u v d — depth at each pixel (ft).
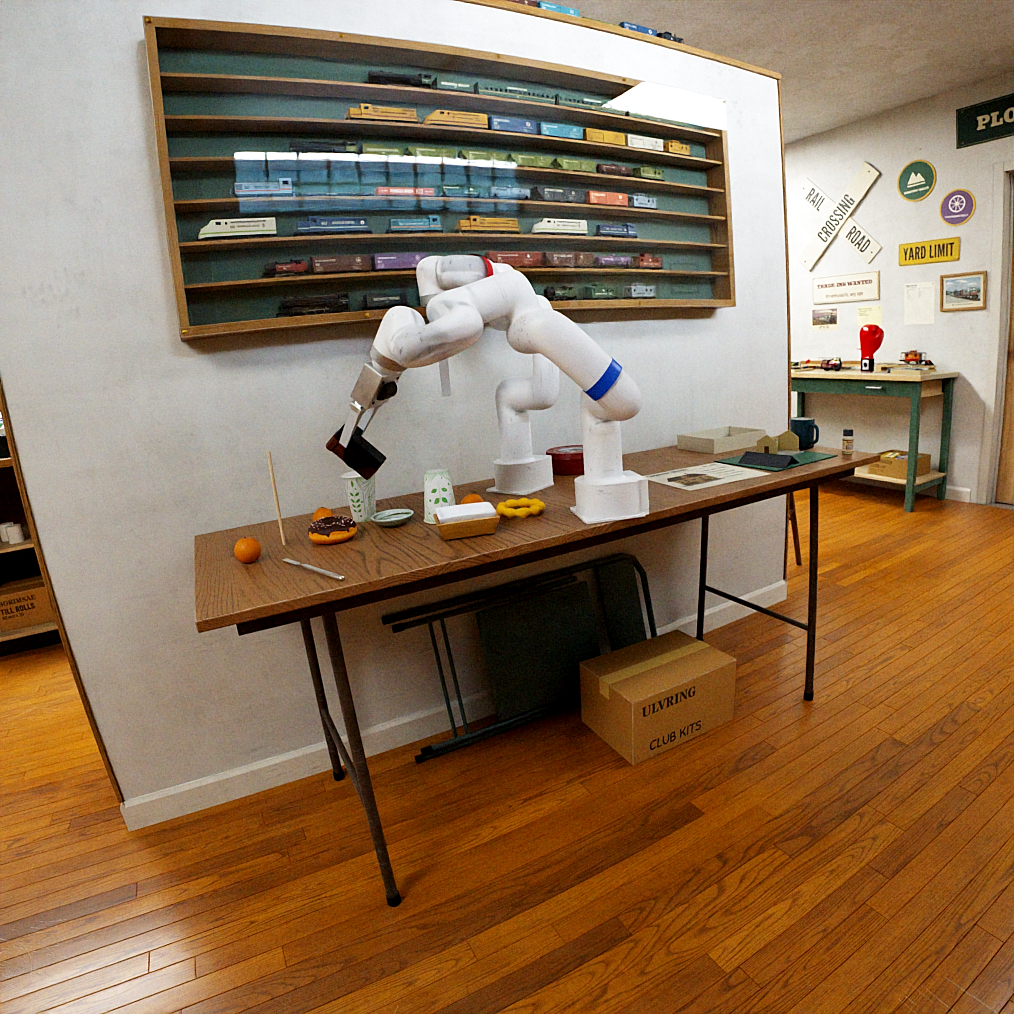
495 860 4.348
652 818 4.638
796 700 5.993
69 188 3.758
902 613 7.555
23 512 9.377
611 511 4.075
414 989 3.333
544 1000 3.219
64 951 3.544
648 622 7.202
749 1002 3.066
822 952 3.299
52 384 3.959
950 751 4.881
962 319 11.434
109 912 3.881
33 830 4.694
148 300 4.170
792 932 3.468
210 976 3.414
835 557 9.763
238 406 4.641
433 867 4.312
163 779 4.832
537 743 5.769
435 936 3.708
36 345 3.859
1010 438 11.346
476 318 3.485
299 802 5.089
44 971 3.388
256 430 4.744
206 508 4.662
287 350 4.742
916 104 11.118
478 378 5.592
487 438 5.751
